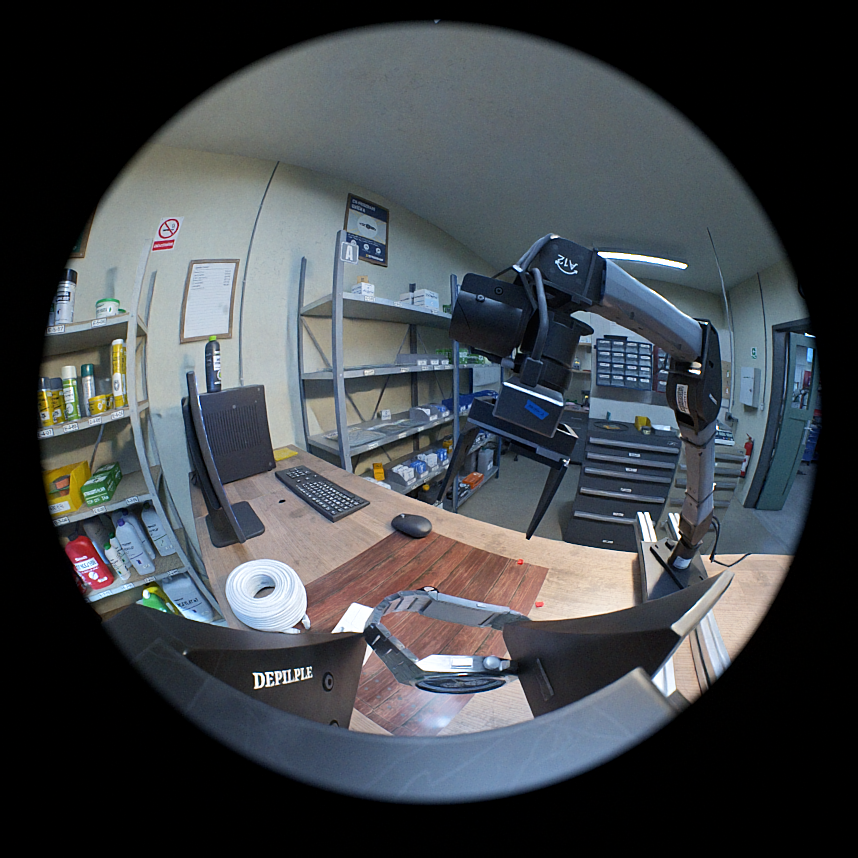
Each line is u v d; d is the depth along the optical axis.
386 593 0.391
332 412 1.500
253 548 0.452
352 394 1.613
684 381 0.197
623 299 0.177
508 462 3.296
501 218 1.840
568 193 1.179
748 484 0.840
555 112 0.375
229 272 0.813
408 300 1.563
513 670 0.051
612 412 1.620
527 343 0.219
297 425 1.308
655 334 0.185
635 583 0.293
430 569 0.461
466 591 0.394
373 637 0.069
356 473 1.698
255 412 0.837
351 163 0.984
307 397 1.346
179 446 0.732
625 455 1.284
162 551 0.440
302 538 0.533
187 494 0.752
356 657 0.060
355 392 1.631
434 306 1.573
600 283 0.185
